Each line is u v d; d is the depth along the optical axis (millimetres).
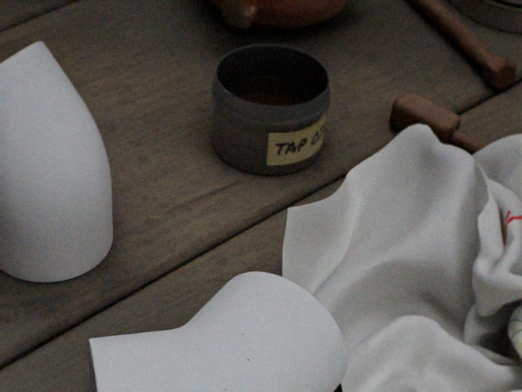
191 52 613
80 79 593
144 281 496
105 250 498
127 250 505
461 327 469
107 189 478
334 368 413
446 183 441
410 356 447
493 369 433
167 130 564
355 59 614
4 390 450
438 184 446
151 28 629
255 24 623
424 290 462
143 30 627
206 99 583
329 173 546
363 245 460
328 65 609
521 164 470
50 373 457
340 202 476
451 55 622
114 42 618
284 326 399
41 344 473
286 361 394
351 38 629
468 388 440
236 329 395
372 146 561
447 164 443
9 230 470
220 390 383
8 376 455
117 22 633
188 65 604
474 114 584
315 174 545
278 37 626
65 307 481
